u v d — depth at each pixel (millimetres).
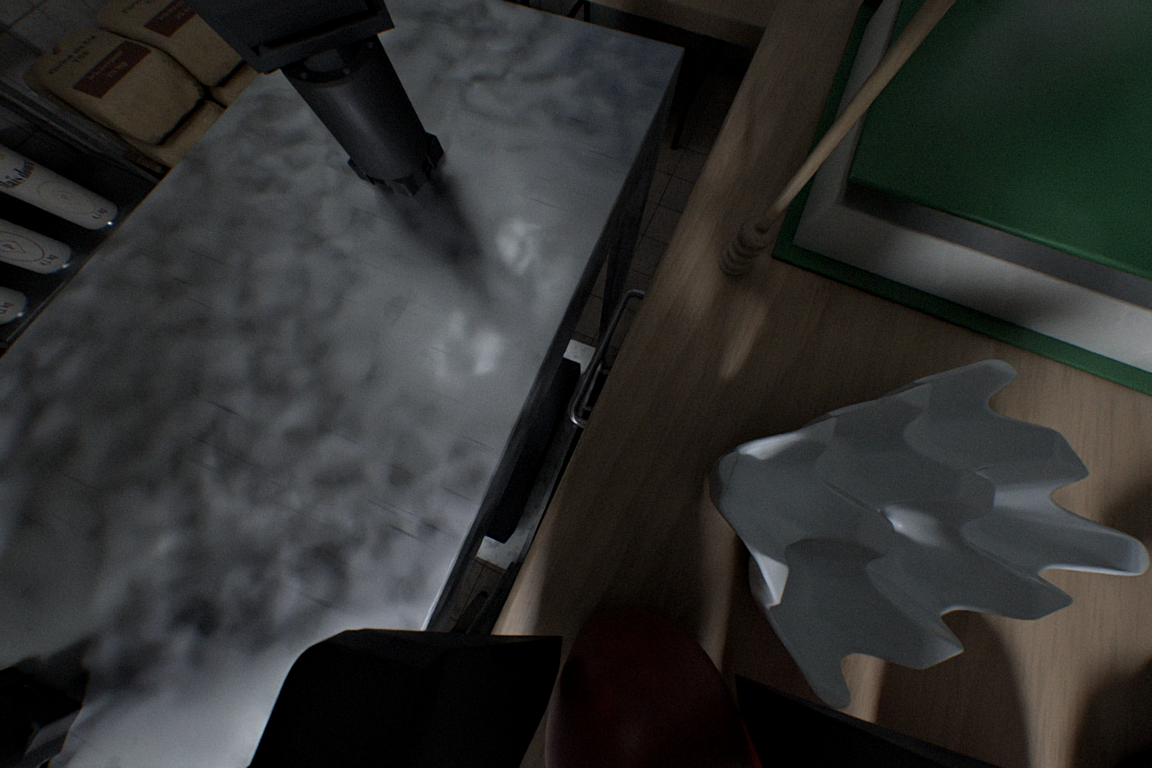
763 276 157
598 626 95
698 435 138
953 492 99
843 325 150
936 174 111
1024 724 111
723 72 1415
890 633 94
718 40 1363
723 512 109
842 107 174
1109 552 97
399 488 148
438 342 167
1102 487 131
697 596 122
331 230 185
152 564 141
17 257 912
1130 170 111
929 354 146
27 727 118
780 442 109
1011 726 111
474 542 170
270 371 163
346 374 163
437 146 192
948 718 112
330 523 145
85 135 907
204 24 980
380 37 227
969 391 118
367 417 157
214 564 141
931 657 87
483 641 60
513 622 120
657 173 1274
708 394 142
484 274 177
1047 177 111
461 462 151
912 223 129
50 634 134
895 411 110
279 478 150
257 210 189
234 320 171
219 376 163
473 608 801
